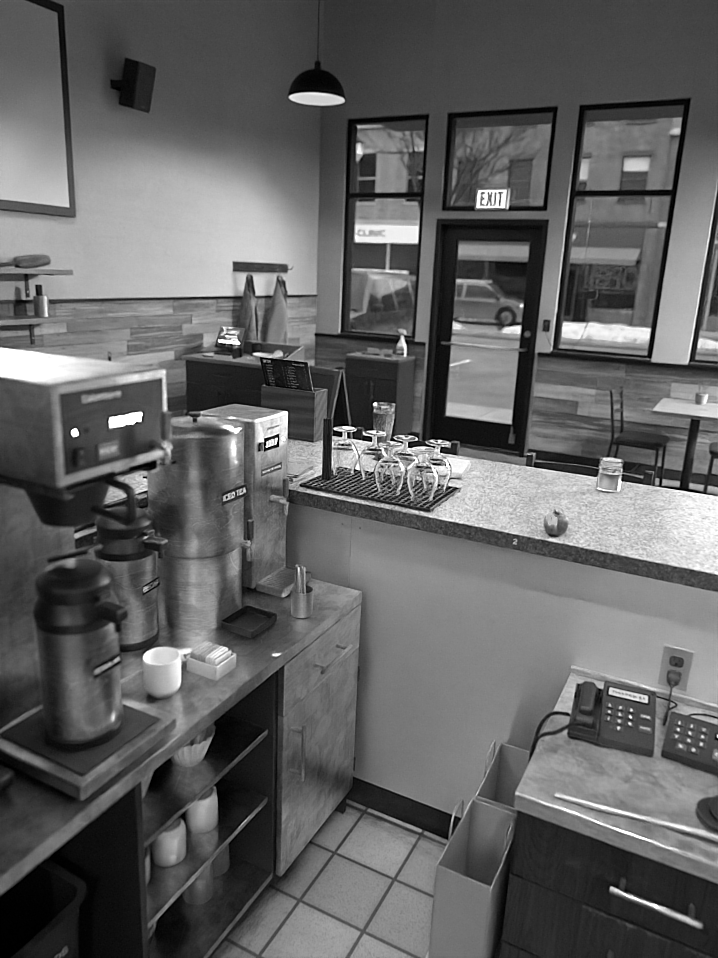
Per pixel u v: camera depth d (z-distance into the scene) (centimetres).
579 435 697.1
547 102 646.5
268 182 687.7
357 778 243.8
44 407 110.3
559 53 633.4
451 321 744.1
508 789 210.6
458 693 218.2
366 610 227.0
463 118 688.7
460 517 206.5
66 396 111.1
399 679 227.0
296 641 189.0
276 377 288.3
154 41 537.5
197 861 173.9
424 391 762.2
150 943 179.4
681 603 182.2
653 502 228.2
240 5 613.9
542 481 246.6
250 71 638.9
